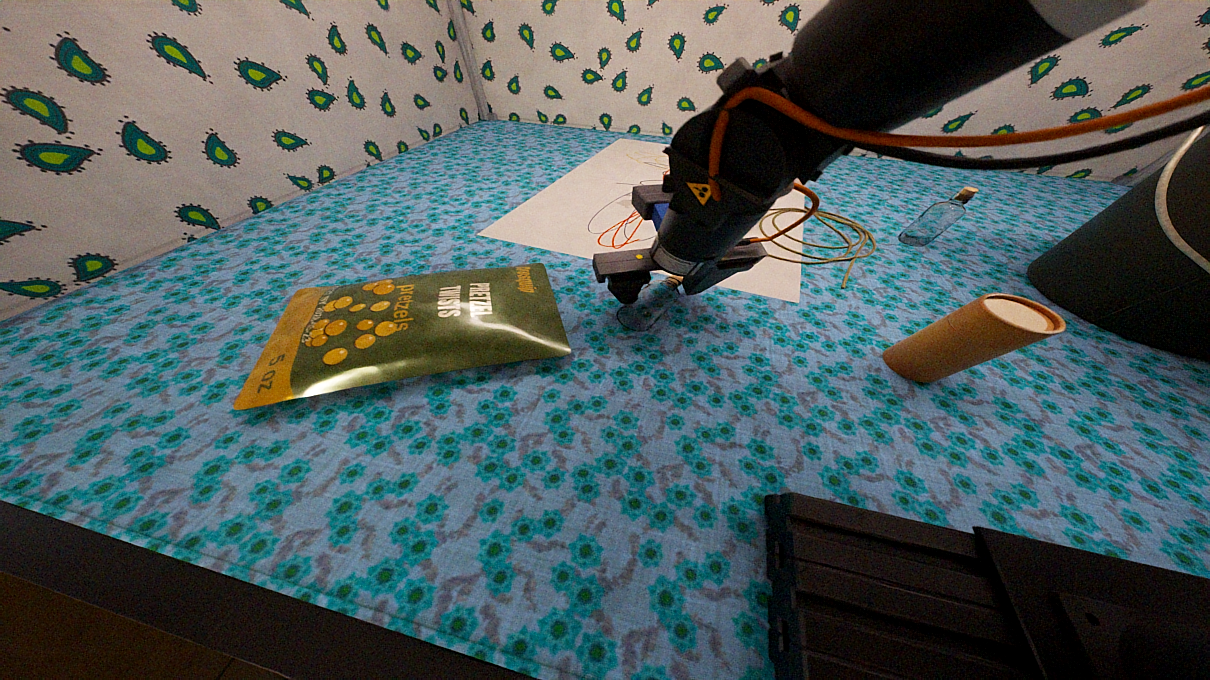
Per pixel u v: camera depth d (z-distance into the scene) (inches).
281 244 16.80
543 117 33.53
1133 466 9.94
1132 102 23.34
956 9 3.13
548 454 9.59
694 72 27.49
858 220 20.95
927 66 3.59
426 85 27.06
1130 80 22.46
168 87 14.61
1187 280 11.84
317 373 9.83
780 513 7.91
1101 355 13.20
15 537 7.83
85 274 13.99
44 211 12.67
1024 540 7.01
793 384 11.67
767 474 9.39
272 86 17.93
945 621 6.19
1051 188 26.08
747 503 8.83
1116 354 13.27
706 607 7.28
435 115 28.82
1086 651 5.72
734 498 8.91
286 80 18.42
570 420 10.38
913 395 11.51
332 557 7.69
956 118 26.28
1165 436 10.70
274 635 6.81
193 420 9.95
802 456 9.81
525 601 7.25
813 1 22.56
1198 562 8.21
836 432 10.40
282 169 19.46
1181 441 10.59
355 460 9.28
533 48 28.56
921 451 10.05
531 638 6.83
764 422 10.56
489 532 8.15
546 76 30.22
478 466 9.28
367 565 7.60
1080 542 8.44
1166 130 3.64
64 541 7.81
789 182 5.75
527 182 23.41
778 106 4.67
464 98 31.45
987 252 18.66
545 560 7.79
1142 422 11.05
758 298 15.03
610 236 18.47
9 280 12.41
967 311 9.80
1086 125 3.74
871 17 3.56
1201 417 11.27
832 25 3.90
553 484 9.00
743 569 7.79
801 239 18.96
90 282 14.17
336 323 10.74
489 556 7.80
